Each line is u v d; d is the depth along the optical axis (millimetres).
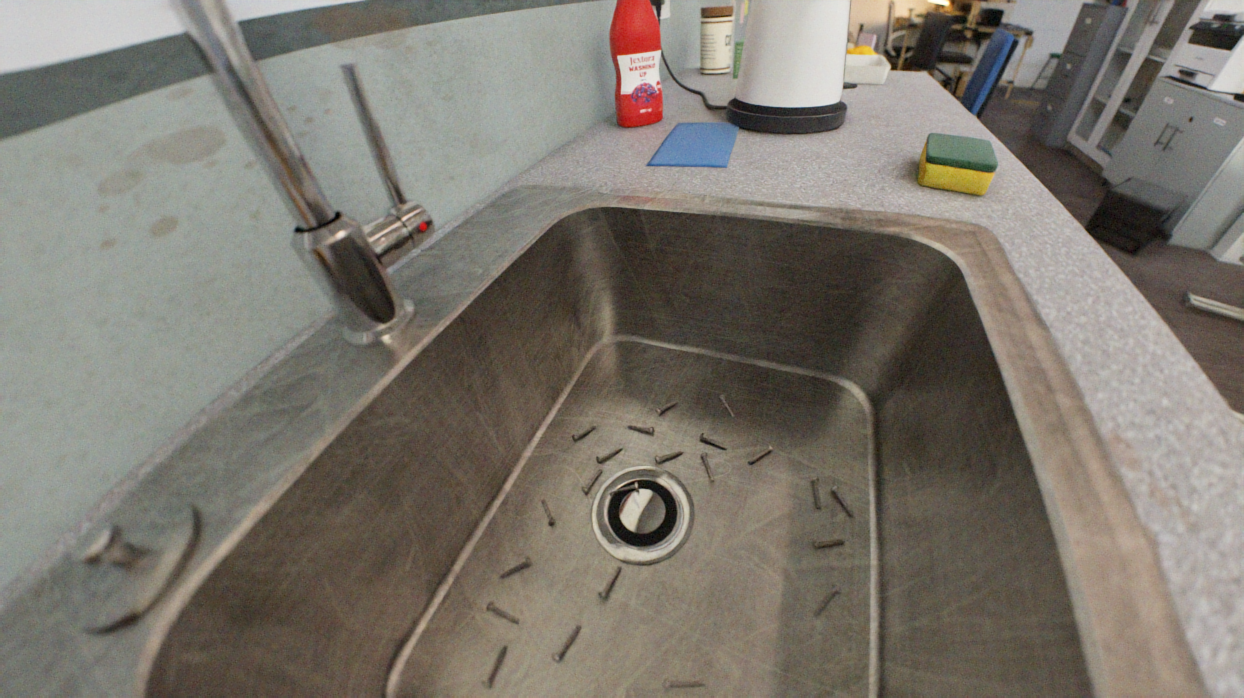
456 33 378
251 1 220
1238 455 156
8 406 156
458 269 331
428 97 368
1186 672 103
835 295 378
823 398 416
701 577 301
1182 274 1664
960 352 260
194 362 238
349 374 246
